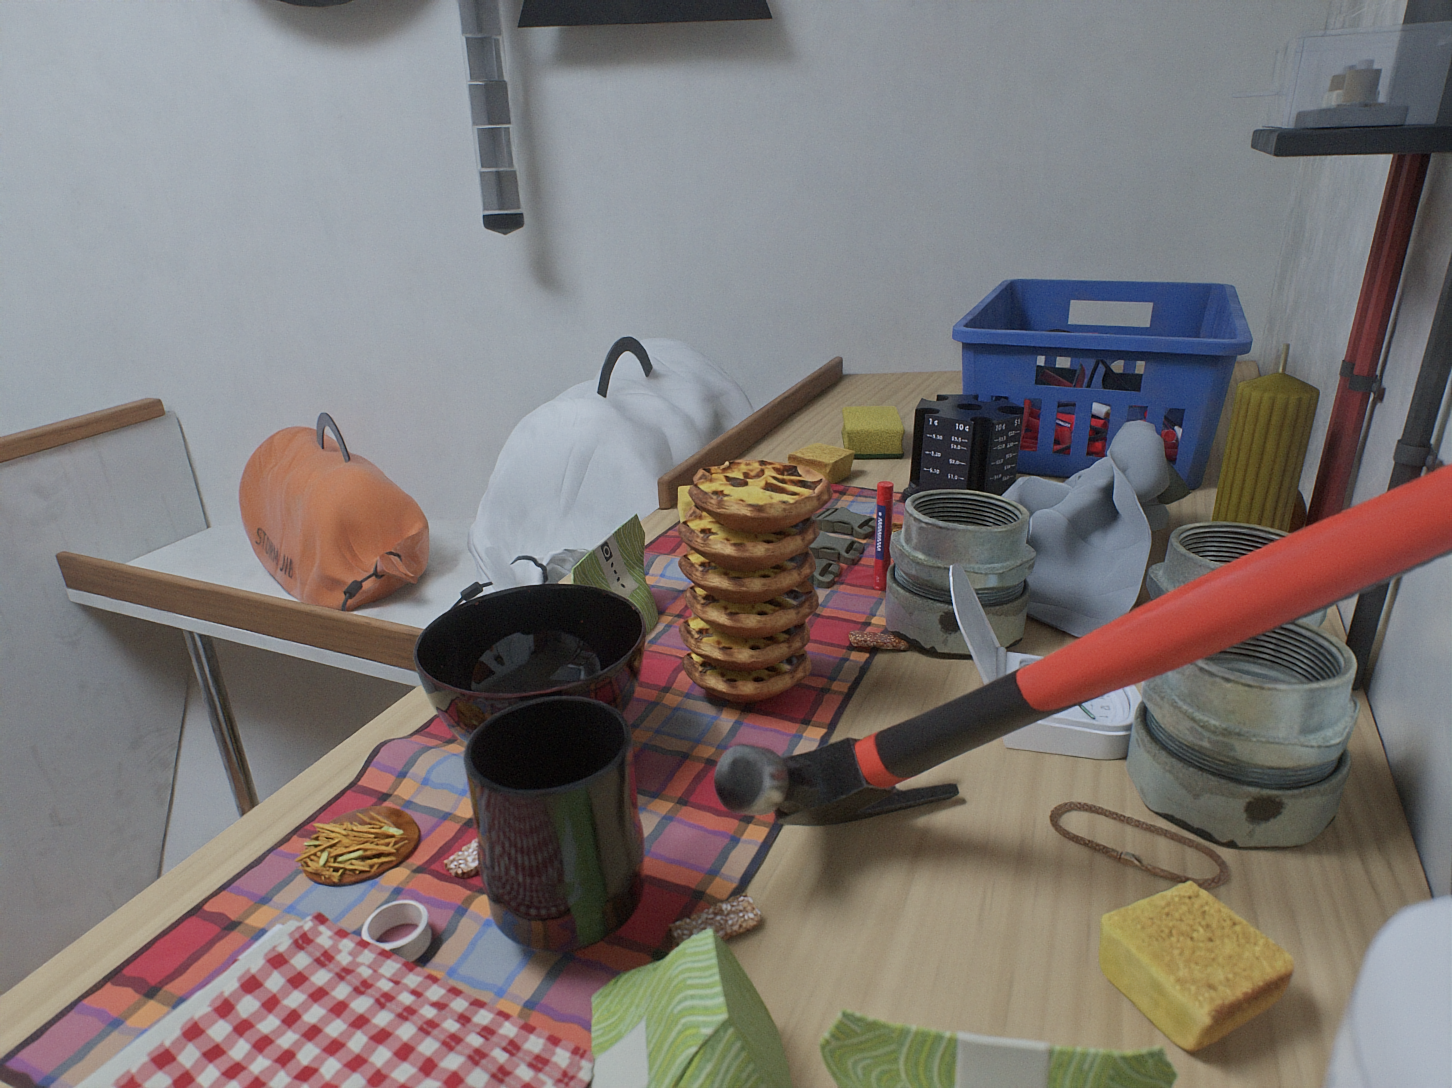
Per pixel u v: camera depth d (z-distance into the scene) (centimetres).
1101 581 66.0
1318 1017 34.7
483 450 135.7
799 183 120.8
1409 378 55.7
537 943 36.5
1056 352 83.6
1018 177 120.3
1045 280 111.3
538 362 130.4
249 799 125.0
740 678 53.6
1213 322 104.8
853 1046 28.5
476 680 52.2
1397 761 47.7
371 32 114.1
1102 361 97.5
